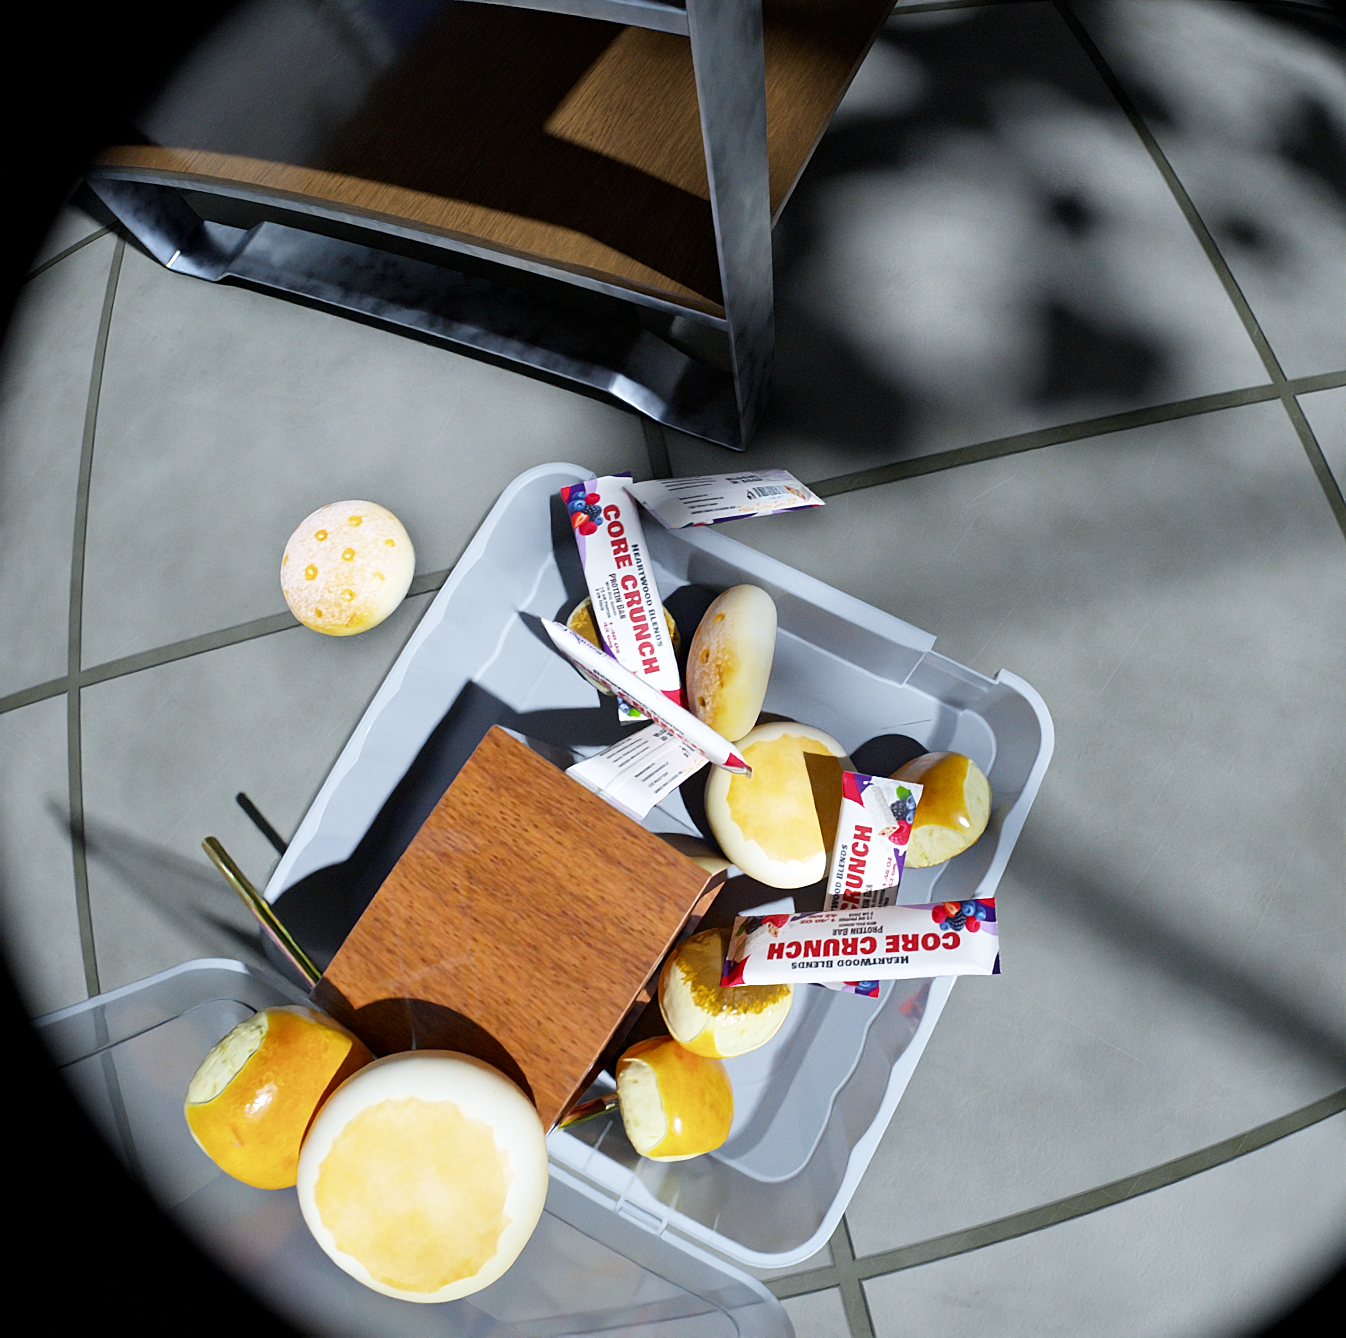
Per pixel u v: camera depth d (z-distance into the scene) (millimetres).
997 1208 413
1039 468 534
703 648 413
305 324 581
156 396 569
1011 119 623
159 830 478
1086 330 564
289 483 543
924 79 637
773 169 407
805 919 401
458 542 528
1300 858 461
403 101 433
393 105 432
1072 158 611
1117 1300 395
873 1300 401
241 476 546
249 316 586
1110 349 559
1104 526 522
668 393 543
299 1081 257
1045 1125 425
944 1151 423
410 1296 237
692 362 552
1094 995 444
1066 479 531
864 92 633
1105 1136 422
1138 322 565
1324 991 439
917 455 538
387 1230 239
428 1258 240
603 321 538
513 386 559
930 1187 417
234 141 432
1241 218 594
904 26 658
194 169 428
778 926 402
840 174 607
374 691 501
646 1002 433
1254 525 520
